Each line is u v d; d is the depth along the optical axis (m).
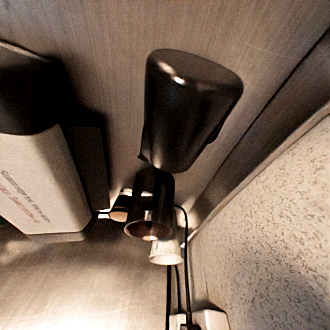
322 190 0.135
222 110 0.110
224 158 0.254
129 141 0.235
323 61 0.143
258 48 0.153
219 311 0.228
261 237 0.182
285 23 0.143
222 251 0.252
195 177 0.294
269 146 0.172
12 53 0.141
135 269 0.467
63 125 0.181
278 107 0.173
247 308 0.194
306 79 0.152
